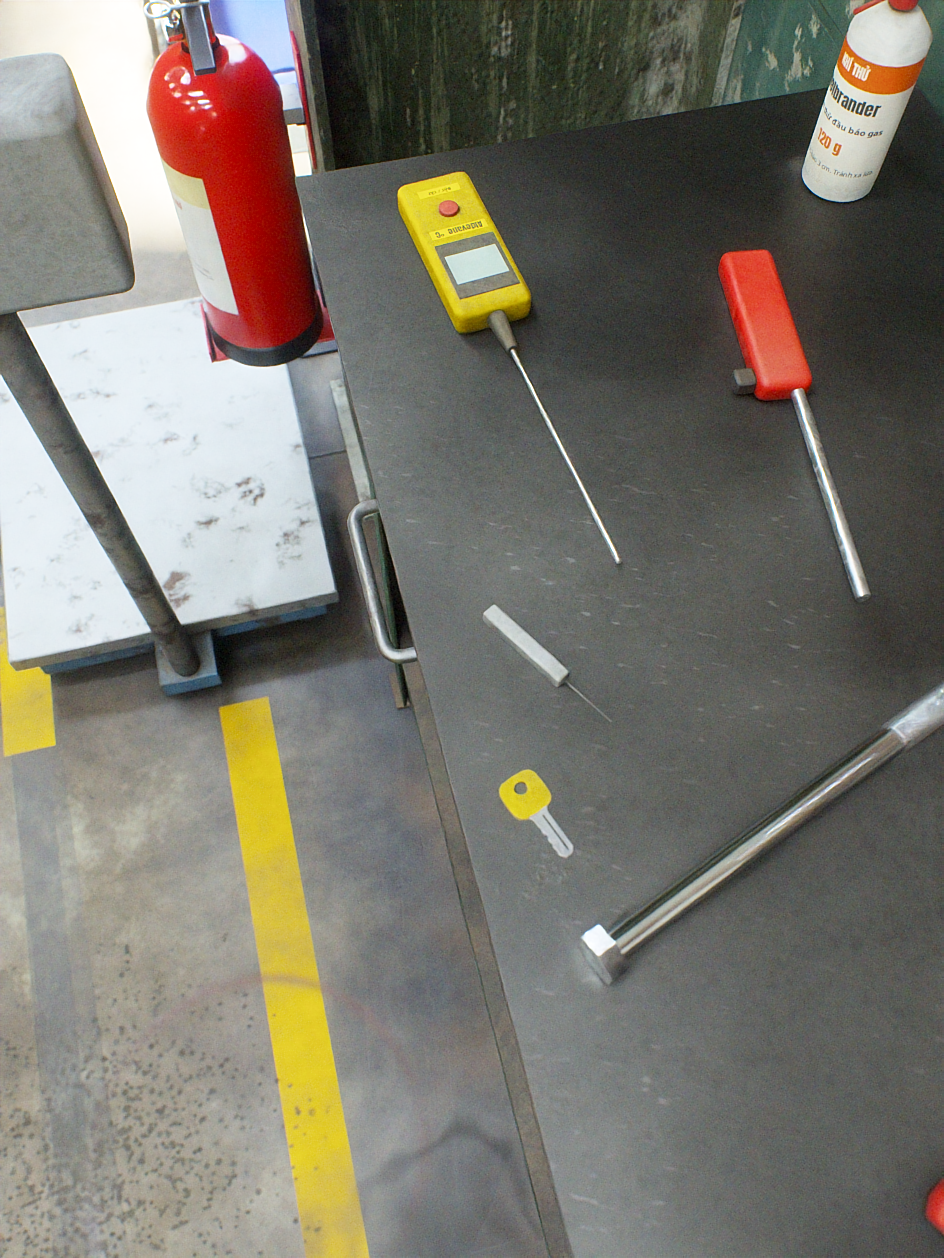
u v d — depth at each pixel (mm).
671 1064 493
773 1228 463
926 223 749
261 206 1175
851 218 751
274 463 1556
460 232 708
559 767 560
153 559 1479
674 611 604
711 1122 482
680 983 510
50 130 697
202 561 1478
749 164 776
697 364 688
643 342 697
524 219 749
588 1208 466
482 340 697
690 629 599
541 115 1239
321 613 1537
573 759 562
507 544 624
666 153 781
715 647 594
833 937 520
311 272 1337
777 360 664
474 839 542
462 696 579
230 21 1866
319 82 1030
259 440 1576
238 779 1447
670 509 636
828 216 752
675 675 585
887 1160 475
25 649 1414
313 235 740
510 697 579
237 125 1086
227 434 1580
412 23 1102
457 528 629
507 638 587
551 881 532
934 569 618
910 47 655
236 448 1569
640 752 564
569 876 533
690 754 564
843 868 536
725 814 549
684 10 1167
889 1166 474
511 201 757
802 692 581
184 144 1094
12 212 741
